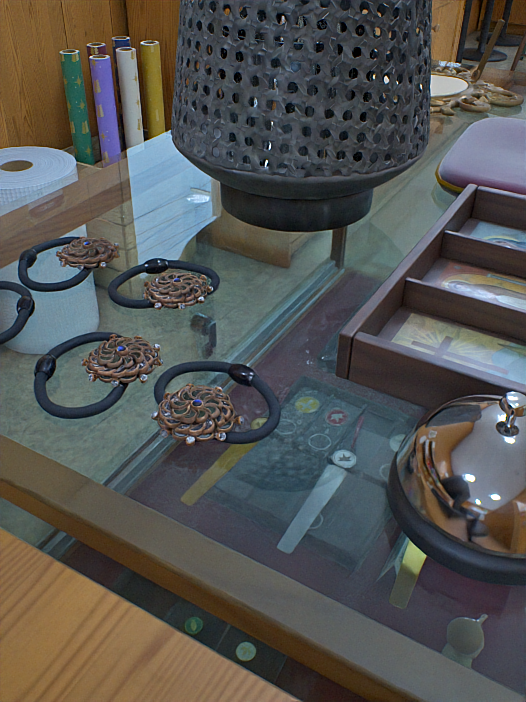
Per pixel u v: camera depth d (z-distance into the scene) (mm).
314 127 428
